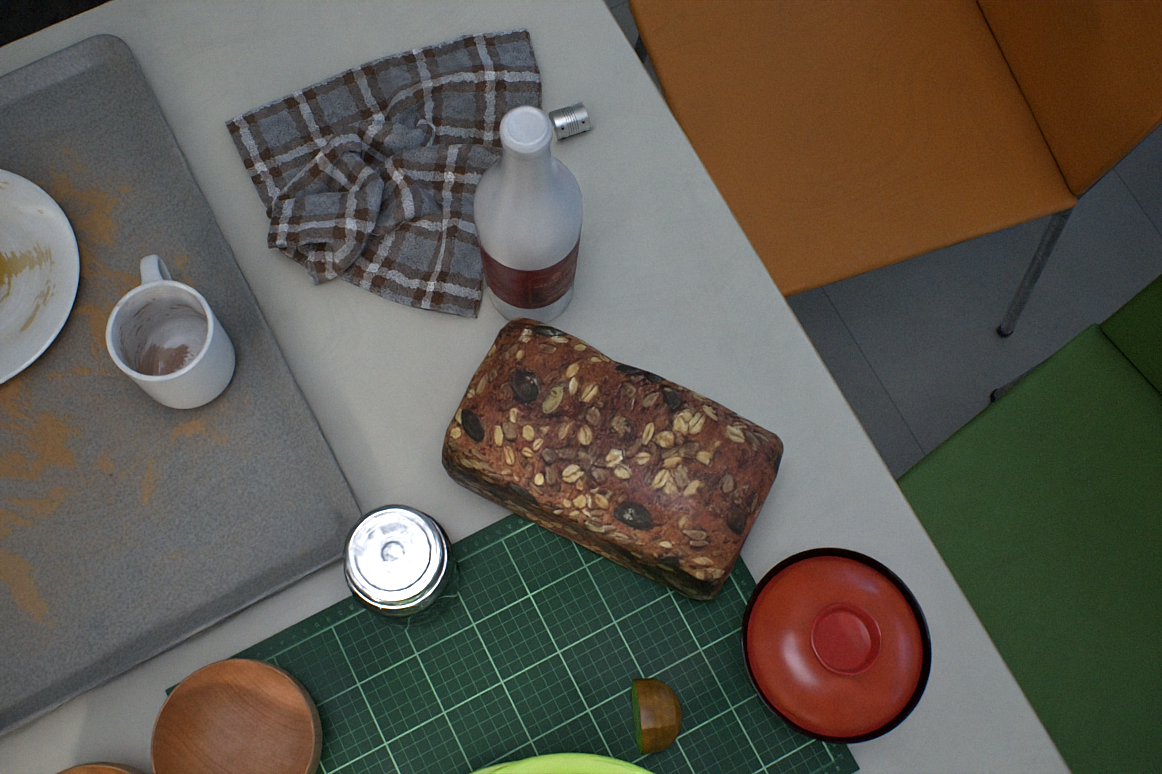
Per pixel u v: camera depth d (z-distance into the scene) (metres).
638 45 1.610
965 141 1.472
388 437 1.069
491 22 1.190
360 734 0.994
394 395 1.080
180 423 1.063
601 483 0.932
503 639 1.017
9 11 1.737
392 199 1.115
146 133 1.143
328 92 1.159
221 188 1.135
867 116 1.479
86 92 1.155
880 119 1.479
